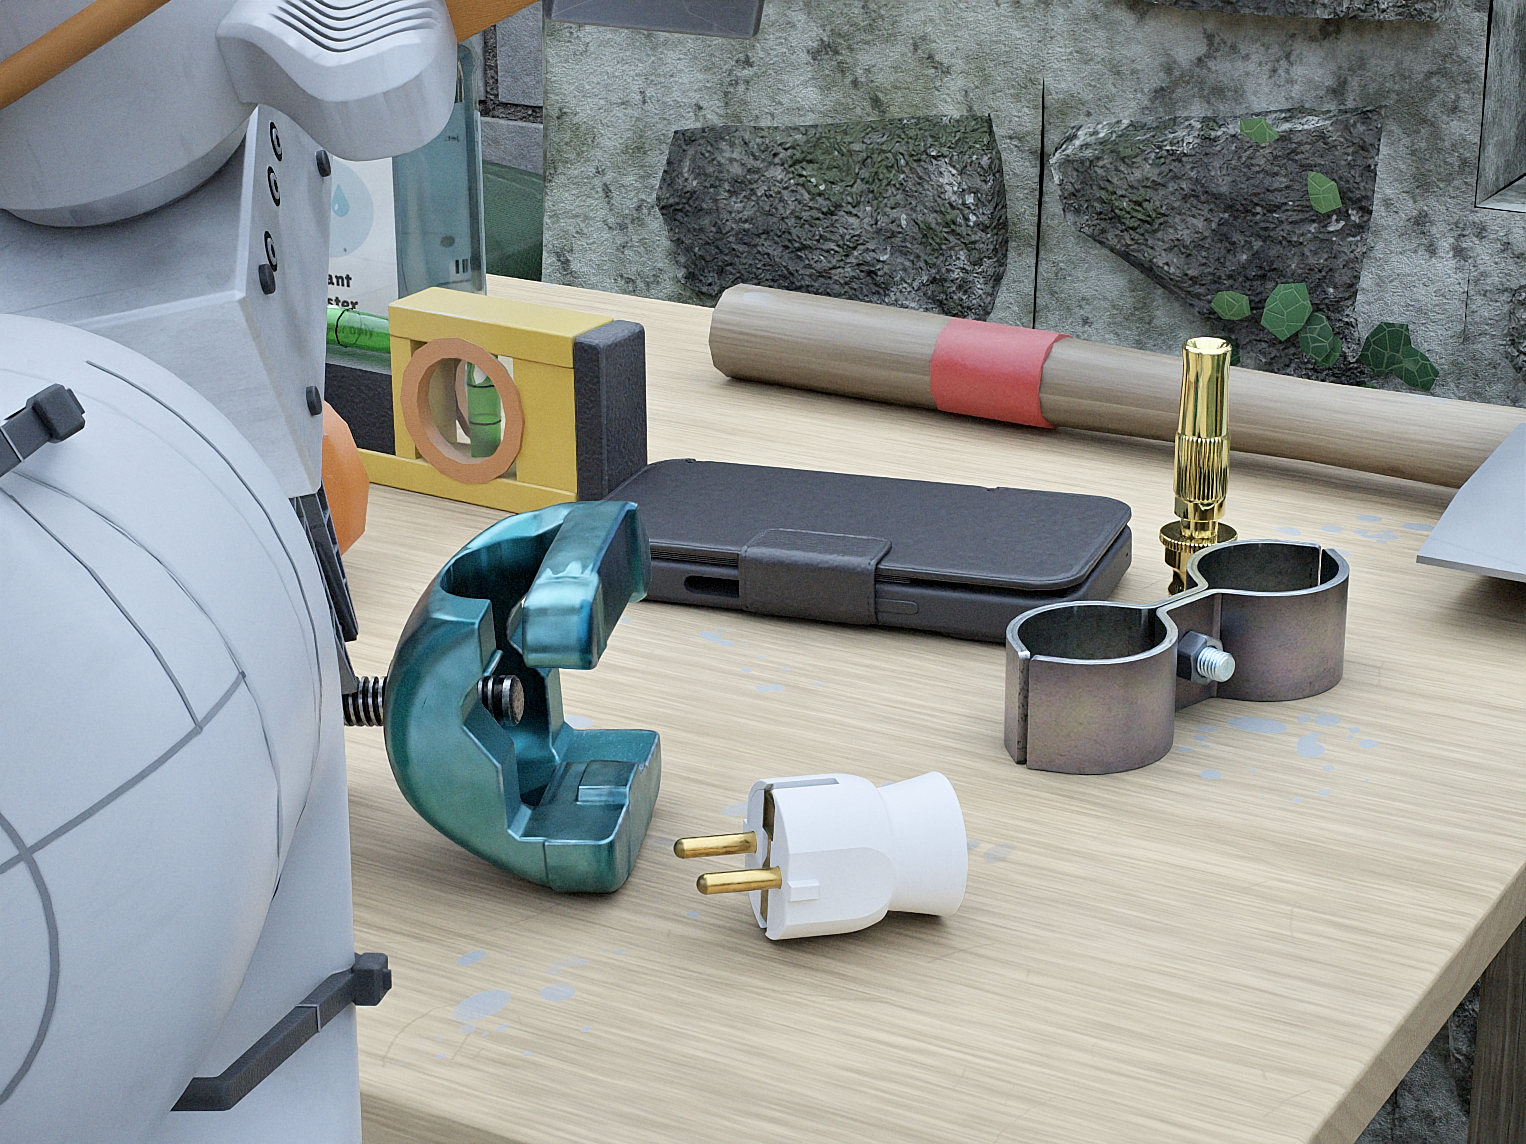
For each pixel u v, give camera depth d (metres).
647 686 0.851
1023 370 1.038
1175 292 1.221
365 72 0.580
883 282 1.290
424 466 0.997
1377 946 0.706
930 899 0.707
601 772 0.743
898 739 0.817
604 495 0.961
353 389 1.004
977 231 1.261
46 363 0.391
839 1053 0.663
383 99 0.581
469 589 0.749
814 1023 0.675
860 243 1.290
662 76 1.326
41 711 0.334
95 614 0.341
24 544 0.337
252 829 0.359
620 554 0.737
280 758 0.374
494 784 0.717
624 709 0.837
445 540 0.961
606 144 1.348
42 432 0.353
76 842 0.337
